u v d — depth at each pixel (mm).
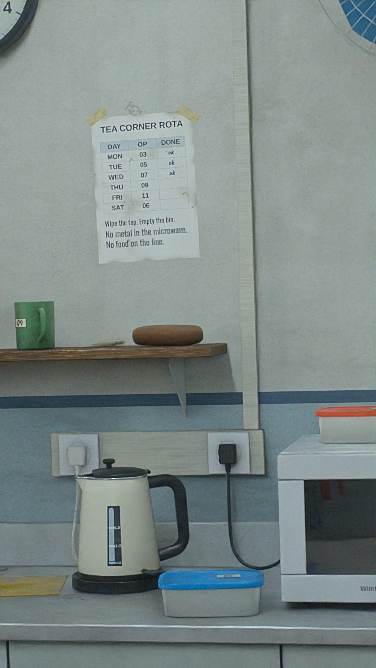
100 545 2725
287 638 2397
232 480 2965
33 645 2502
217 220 2955
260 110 2931
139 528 2735
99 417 3014
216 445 2938
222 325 2959
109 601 2645
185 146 2961
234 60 2920
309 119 2913
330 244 2913
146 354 2795
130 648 2469
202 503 2979
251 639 2409
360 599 2497
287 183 2926
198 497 2980
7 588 2783
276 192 2930
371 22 2684
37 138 3021
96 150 2996
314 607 2540
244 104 2919
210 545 2950
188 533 2805
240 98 2920
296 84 2916
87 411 3019
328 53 2902
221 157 2949
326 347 2921
